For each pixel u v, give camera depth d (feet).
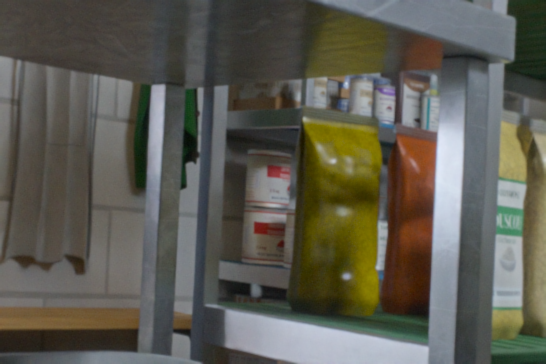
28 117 10.054
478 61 3.699
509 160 4.603
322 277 5.117
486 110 3.737
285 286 10.535
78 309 10.274
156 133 5.119
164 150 5.084
